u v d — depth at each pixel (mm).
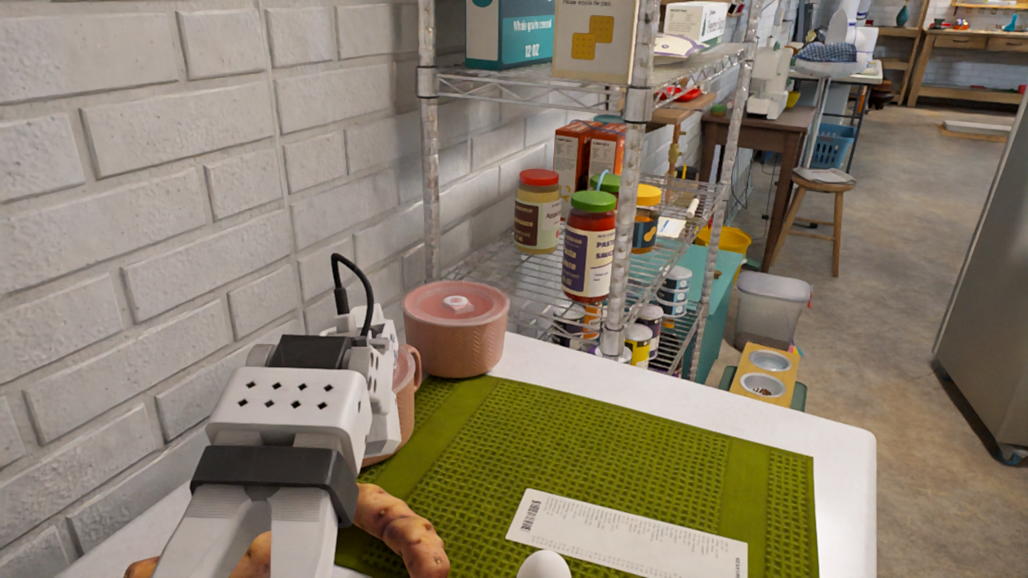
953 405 2265
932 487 1888
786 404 1999
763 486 646
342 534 576
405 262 1082
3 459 577
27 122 535
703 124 3147
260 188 771
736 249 2970
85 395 632
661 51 1009
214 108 690
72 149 571
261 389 249
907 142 6159
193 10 647
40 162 550
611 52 846
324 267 903
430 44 911
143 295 663
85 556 552
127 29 590
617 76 854
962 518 1780
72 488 641
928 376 2431
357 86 882
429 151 975
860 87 5829
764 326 2753
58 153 561
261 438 242
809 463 679
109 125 595
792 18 5810
